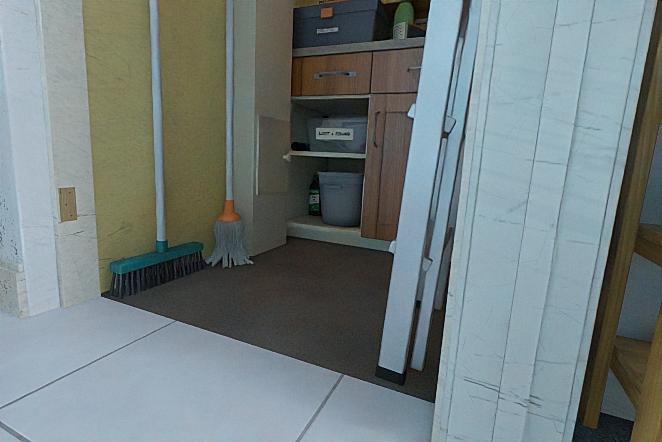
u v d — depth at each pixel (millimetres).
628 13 318
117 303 829
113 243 898
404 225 540
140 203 956
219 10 1139
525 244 368
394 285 559
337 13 1325
